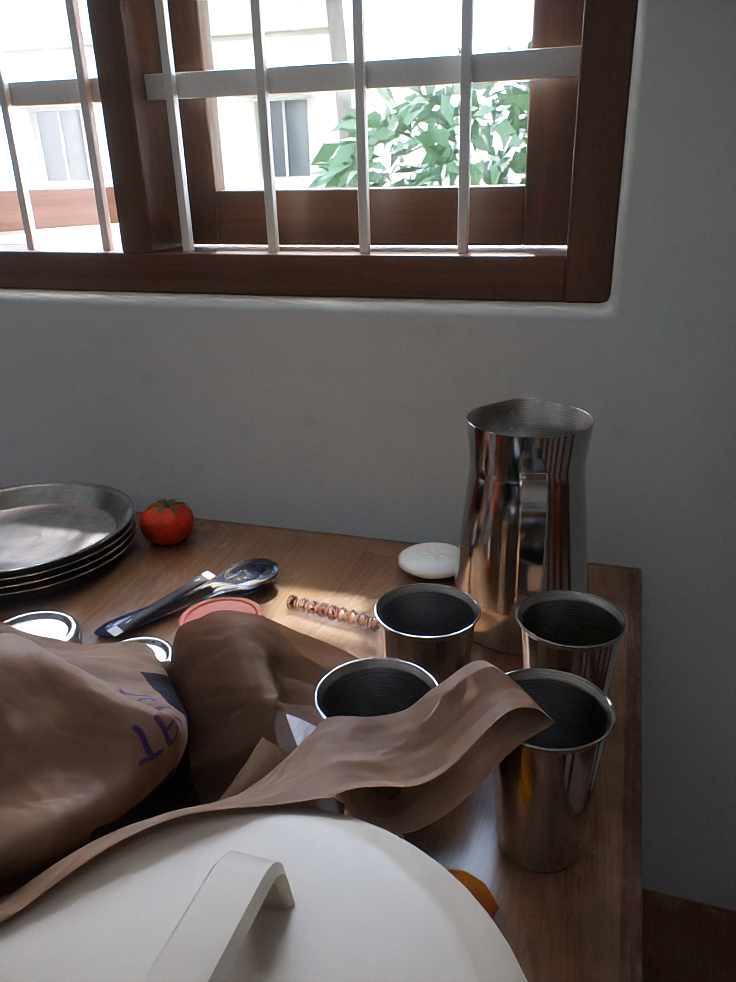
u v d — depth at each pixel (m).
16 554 0.809
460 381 0.820
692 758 0.903
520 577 0.583
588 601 0.558
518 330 0.783
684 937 0.755
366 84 0.798
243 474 0.942
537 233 0.837
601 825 0.492
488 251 0.831
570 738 0.480
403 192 0.863
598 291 0.777
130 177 0.880
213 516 0.978
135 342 0.919
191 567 0.825
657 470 0.794
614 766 0.539
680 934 0.758
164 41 0.833
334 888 0.312
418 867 0.329
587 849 0.475
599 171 0.738
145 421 0.956
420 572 0.765
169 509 0.860
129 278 0.927
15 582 0.752
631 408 0.779
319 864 0.323
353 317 0.829
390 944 0.289
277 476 0.929
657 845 0.962
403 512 0.897
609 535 0.834
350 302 0.834
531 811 0.440
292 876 0.317
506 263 0.794
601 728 0.451
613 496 0.817
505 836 0.464
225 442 0.933
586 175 0.743
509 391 0.809
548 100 0.789
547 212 0.827
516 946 0.418
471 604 0.556
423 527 0.896
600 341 0.764
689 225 0.705
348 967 0.280
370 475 0.892
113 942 0.292
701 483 0.786
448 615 0.577
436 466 0.864
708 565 0.815
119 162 0.877
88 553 0.792
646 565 0.834
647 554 0.830
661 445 0.784
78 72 0.873
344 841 0.335
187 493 0.977
